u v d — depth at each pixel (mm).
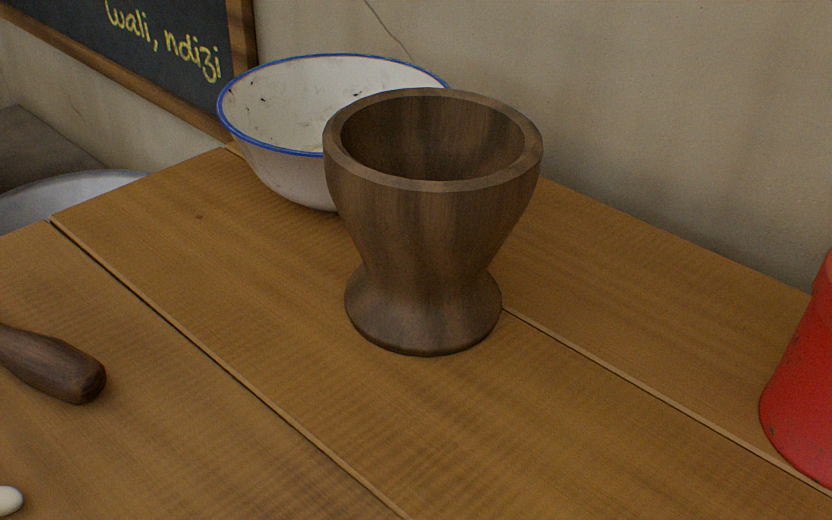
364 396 393
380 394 395
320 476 351
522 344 429
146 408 382
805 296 471
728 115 492
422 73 561
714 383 408
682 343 433
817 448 347
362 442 369
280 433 371
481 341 430
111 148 1270
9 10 1272
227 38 851
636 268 491
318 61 582
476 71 626
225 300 453
